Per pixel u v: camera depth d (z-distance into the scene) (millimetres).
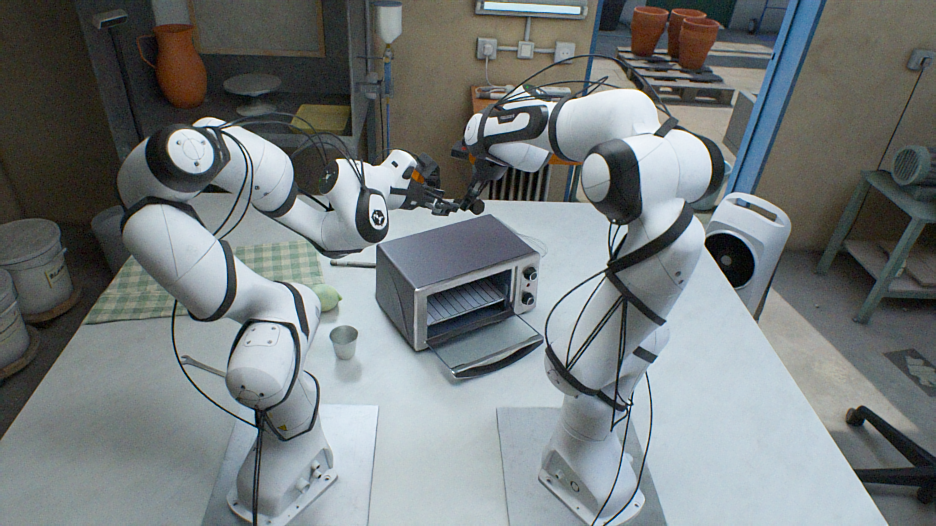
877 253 2944
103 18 1503
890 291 2703
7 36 2607
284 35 2400
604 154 804
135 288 1639
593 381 953
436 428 1297
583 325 959
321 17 2357
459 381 1415
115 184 926
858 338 2717
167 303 1592
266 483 1072
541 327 1588
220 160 907
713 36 5418
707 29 5354
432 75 2738
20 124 2855
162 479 1159
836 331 2752
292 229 1186
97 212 3154
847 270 3180
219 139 924
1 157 2957
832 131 2905
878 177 2761
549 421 1317
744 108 3531
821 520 1149
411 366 1448
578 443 1111
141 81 2321
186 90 2284
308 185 3070
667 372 1470
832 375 2507
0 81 2728
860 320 2803
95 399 1313
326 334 1526
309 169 3016
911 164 2576
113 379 1365
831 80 2753
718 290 1761
